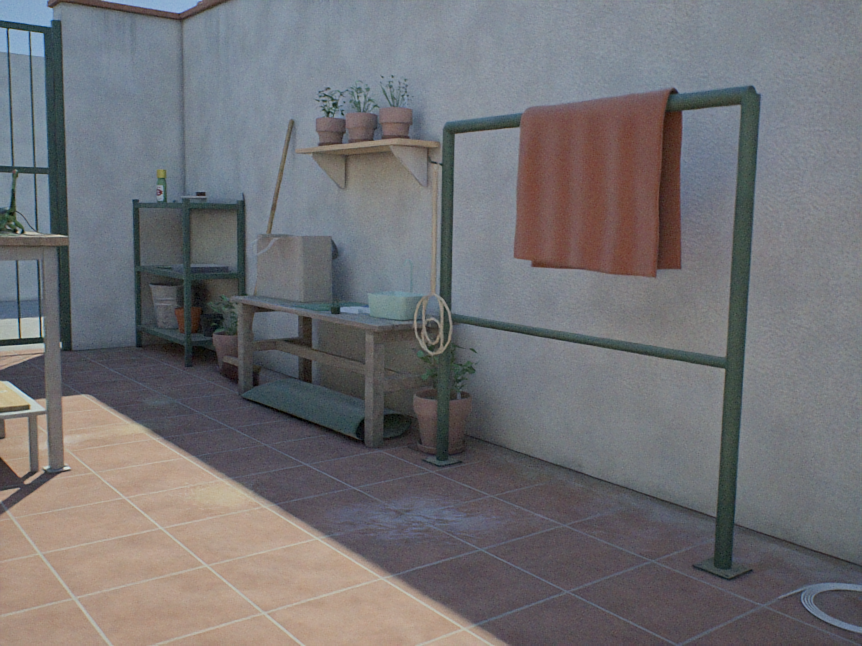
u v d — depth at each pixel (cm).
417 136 343.7
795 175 218.2
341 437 322.8
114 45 504.5
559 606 185.6
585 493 262.3
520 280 301.1
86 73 496.7
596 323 274.3
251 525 230.2
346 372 397.6
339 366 354.4
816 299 215.7
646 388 259.9
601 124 224.6
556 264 240.3
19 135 766.1
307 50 408.6
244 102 465.3
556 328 288.5
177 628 172.6
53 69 489.0
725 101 197.1
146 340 534.8
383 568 203.8
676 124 213.8
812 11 212.2
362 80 372.8
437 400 290.4
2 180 761.6
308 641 168.4
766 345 227.4
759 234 227.2
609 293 269.3
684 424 249.7
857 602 190.3
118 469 277.7
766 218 225.3
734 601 189.7
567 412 286.8
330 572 201.0
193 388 407.1
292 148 425.9
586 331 277.9
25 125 768.3
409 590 192.1
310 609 182.0
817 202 214.1
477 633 172.9
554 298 288.4
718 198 236.3
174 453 297.3
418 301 316.7
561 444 289.9
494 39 304.4
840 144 208.6
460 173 323.7
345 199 389.5
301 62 413.8
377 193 368.7
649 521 239.0
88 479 266.9
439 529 229.9
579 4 272.1
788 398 223.3
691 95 204.0
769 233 224.9
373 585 194.4
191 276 458.1
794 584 199.2
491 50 306.0
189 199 469.3
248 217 469.7
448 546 218.2
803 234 217.5
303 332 407.5
